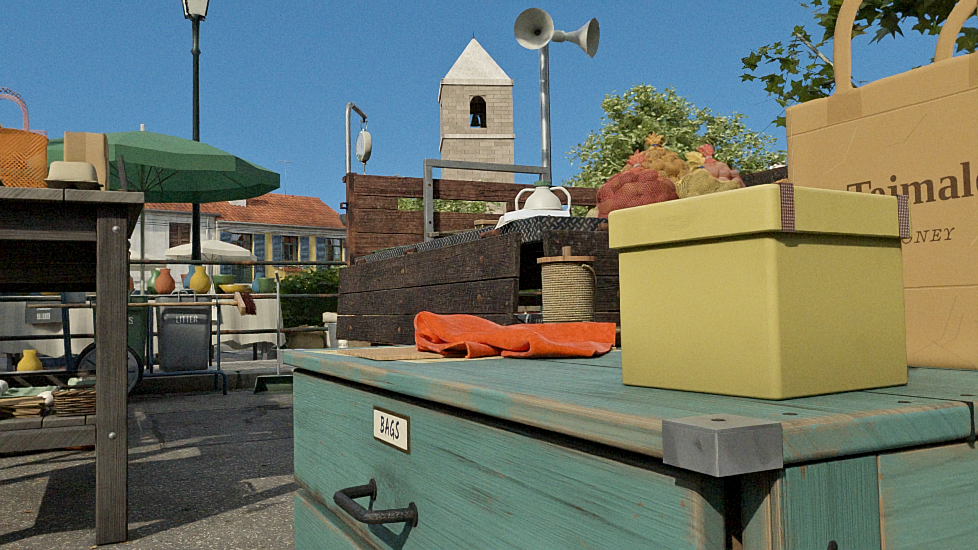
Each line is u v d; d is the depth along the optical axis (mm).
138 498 2391
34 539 1970
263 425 3904
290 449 3198
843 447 308
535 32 6721
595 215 2897
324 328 6270
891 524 322
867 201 398
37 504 2341
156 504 2310
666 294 419
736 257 380
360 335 3605
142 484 2590
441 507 538
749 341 373
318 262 6275
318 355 834
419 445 575
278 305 5653
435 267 2851
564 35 6824
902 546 325
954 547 339
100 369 1920
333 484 786
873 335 402
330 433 797
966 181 507
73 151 2144
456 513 515
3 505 2337
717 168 3453
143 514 2196
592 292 1035
